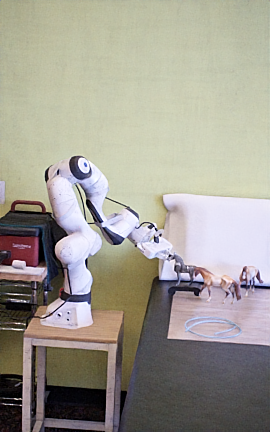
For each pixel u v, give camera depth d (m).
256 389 2.885
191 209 4.139
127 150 4.203
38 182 4.272
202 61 4.085
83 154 4.224
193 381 2.929
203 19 4.045
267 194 4.191
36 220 4.105
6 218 4.100
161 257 3.908
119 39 4.096
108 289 4.356
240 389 2.880
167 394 2.813
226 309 3.715
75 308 3.632
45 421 3.999
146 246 3.885
